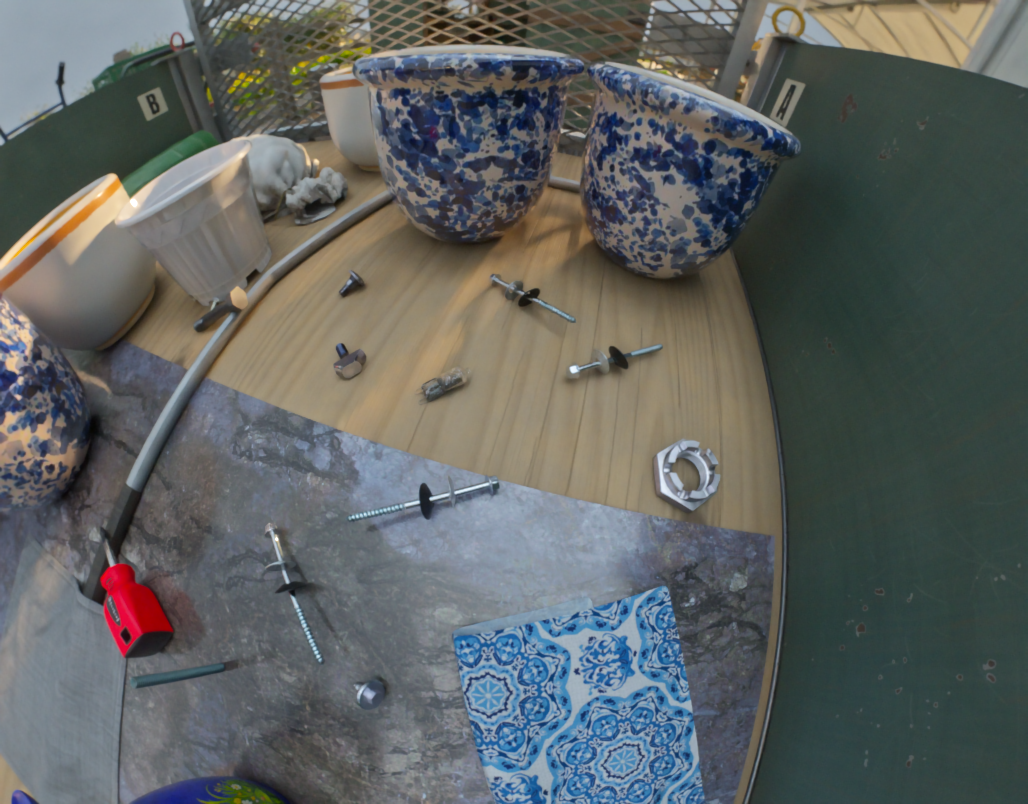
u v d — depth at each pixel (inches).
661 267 11.23
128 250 7.54
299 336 9.90
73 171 7.79
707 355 11.08
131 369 8.39
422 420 8.85
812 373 8.37
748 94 11.91
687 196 8.24
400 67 5.66
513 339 10.50
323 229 12.17
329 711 4.84
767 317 11.48
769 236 11.63
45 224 4.78
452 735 5.00
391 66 5.66
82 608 3.54
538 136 8.62
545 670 5.88
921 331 4.30
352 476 7.83
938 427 3.67
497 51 9.19
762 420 9.92
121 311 8.15
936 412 3.76
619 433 9.20
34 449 3.63
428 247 12.63
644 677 5.91
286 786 3.47
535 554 7.37
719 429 9.59
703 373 10.63
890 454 4.88
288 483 7.48
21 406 3.19
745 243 13.87
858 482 5.69
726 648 6.26
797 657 5.38
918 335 4.39
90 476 5.98
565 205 15.39
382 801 3.81
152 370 8.52
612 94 7.12
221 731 3.77
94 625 3.60
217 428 7.88
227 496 6.97
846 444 6.42
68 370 5.37
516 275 12.09
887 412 5.19
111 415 7.28
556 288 11.92
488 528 7.59
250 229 9.81
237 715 4.15
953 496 3.00
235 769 3.31
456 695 5.53
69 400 5.21
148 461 6.56
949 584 2.51
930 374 4.01
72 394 5.40
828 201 7.59
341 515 7.30
